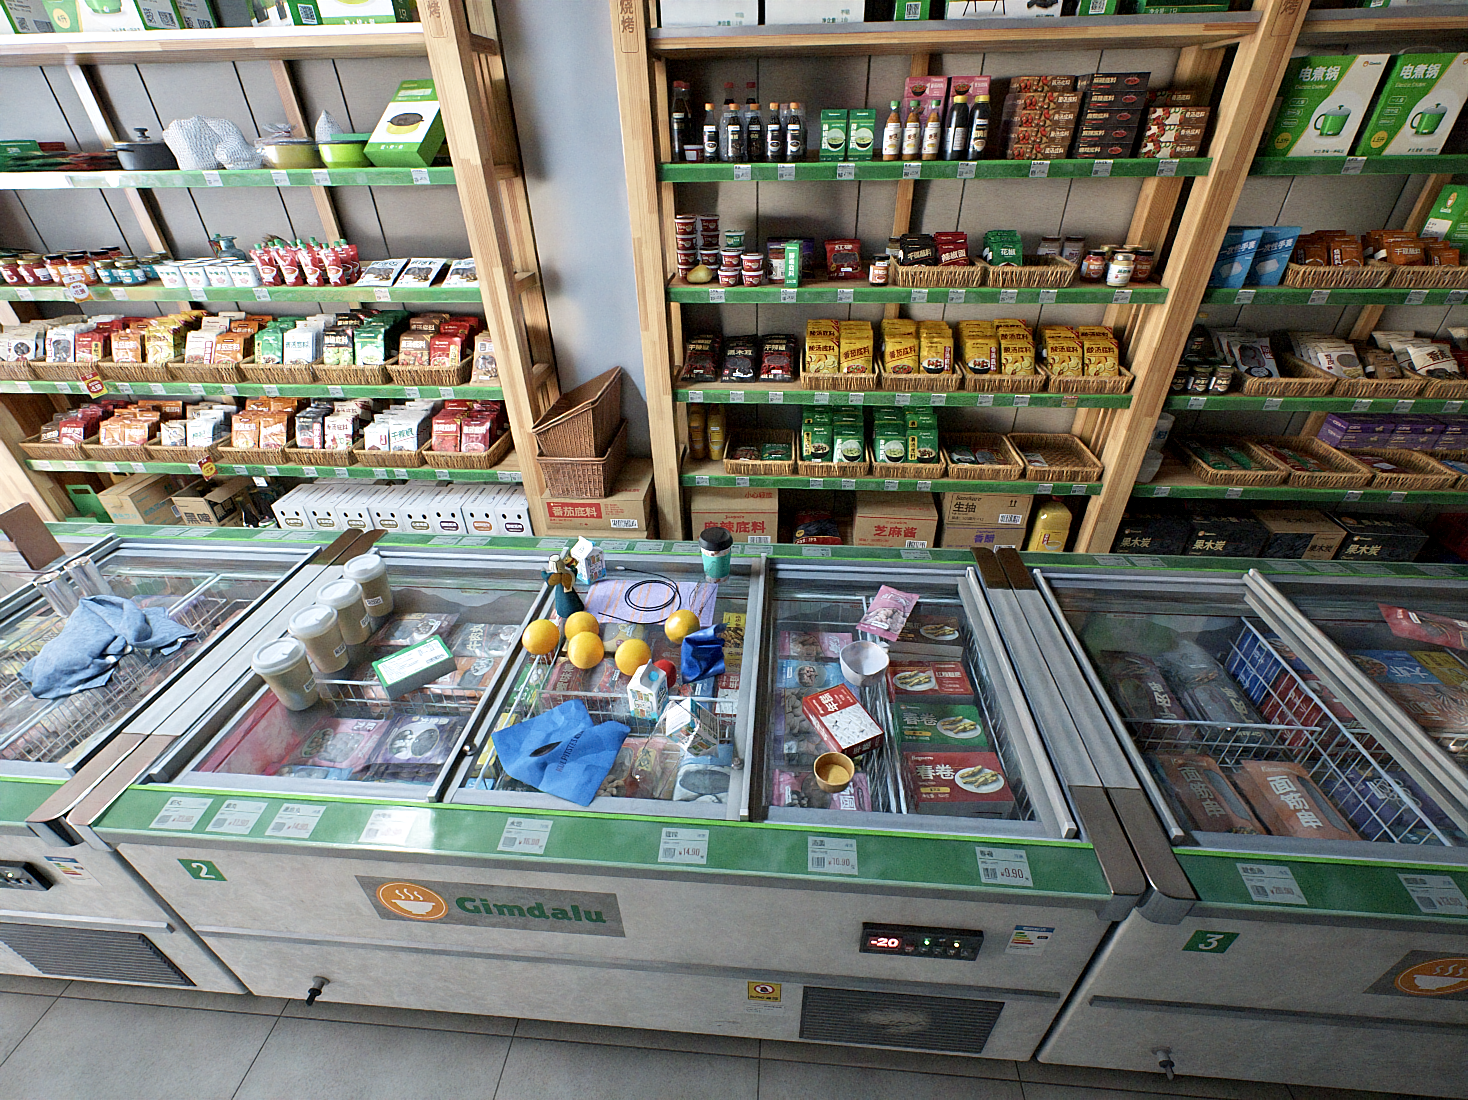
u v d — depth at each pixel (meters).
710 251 2.478
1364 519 2.881
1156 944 1.123
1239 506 2.992
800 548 1.844
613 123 2.383
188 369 2.764
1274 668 1.628
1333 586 1.663
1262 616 1.614
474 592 1.889
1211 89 2.242
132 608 1.580
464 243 2.824
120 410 3.135
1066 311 2.787
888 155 2.158
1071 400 2.537
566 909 1.214
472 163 2.217
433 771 1.491
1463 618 1.668
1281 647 1.678
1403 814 1.336
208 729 1.322
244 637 1.537
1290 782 1.383
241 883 1.256
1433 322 2.700
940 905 1.107
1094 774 1.182
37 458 3.089
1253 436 2.949
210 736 1.324
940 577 1.751
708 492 2.972
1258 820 1.408
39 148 2.542
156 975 1.526
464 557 1.851
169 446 2.982
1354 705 1.350
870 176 2.174
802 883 1.049
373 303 3.001
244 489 3.342
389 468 2.953
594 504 2.791
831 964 1.252
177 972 1.513
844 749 1.227
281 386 2.769
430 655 1.459
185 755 1.272
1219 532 2.835
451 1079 1.494
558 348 2.867
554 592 1.675
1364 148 2.037
